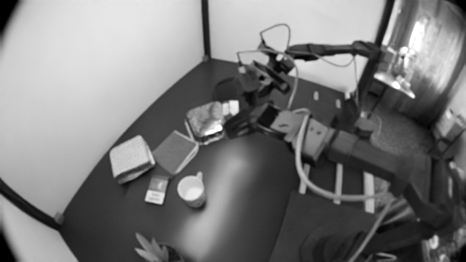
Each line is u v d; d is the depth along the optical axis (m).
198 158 0.686
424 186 0.118
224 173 0.645
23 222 0.182
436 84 1.644
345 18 0.722
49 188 0.378
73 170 0.502
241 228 0.509
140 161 0.590
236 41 1.127
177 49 0.954
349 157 0.213
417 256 0.433
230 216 0.536
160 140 0.740
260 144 0.740
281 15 0.880
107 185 0.569
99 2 0.383
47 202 0.362
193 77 1.095
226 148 0.723
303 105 0.927
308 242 0.439
